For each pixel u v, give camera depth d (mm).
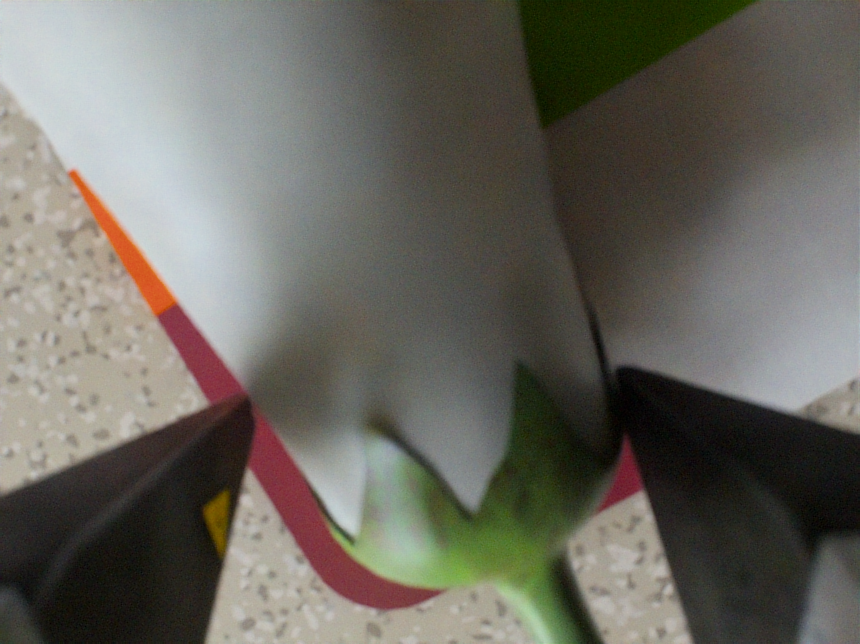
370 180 72
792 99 122
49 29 66
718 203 126
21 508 68
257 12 63
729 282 127
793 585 53
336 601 146
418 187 74
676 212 126
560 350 89
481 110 77
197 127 68
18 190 141
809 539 52
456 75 74
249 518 146
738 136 124
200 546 86
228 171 71
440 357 80
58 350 145
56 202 140
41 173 140
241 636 149
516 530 86
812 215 124
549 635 104
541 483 85
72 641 57
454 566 89
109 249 141
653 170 126
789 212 125
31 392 146
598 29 124
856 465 61
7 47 70
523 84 86
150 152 71
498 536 86
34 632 52
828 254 125
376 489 87
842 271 125
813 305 126
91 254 141
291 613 148
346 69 68
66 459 148
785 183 124
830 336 127
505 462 84
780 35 121
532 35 125
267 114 68
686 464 78
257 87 66
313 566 142
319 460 90
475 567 89
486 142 78
